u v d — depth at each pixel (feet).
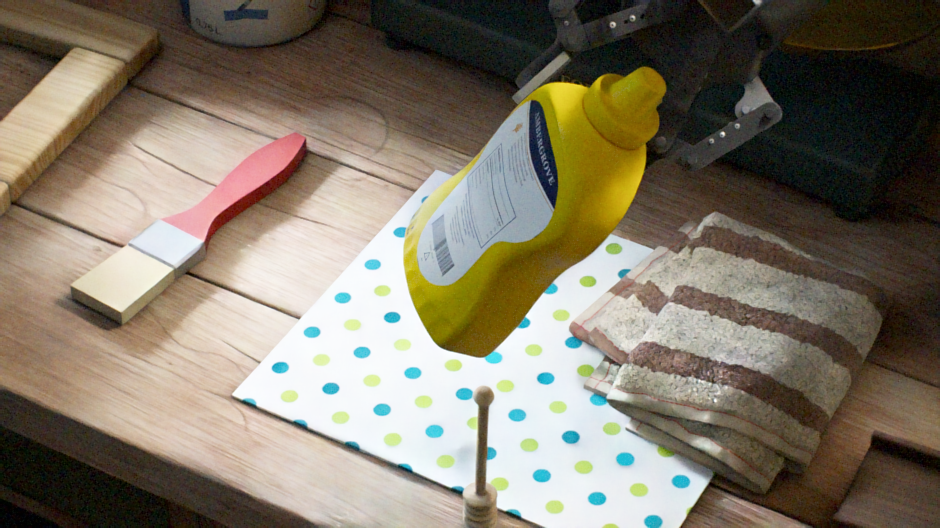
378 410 4.925
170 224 5.297
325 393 4.960
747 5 3.900
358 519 4.718
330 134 5.606
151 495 5.181
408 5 5.718
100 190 5.449
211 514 4.869
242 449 4.854
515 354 5.049
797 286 5.051
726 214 5.406
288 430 4.895
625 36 4.294
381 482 4.791
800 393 4.860
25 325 5.117
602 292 5.193
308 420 4.902
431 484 4.788
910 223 5.389
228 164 5.520
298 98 5.705
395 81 5.756
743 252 5.113
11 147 5.444
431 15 5.695
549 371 5.013
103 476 5.232
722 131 4.210
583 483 4.780
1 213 5.360
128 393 4.969
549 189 4.084
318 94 5.717
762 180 5.495
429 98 5.709
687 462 4.824
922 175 5.509
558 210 4.068
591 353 5.053
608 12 5.686
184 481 4.848
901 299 5.203
